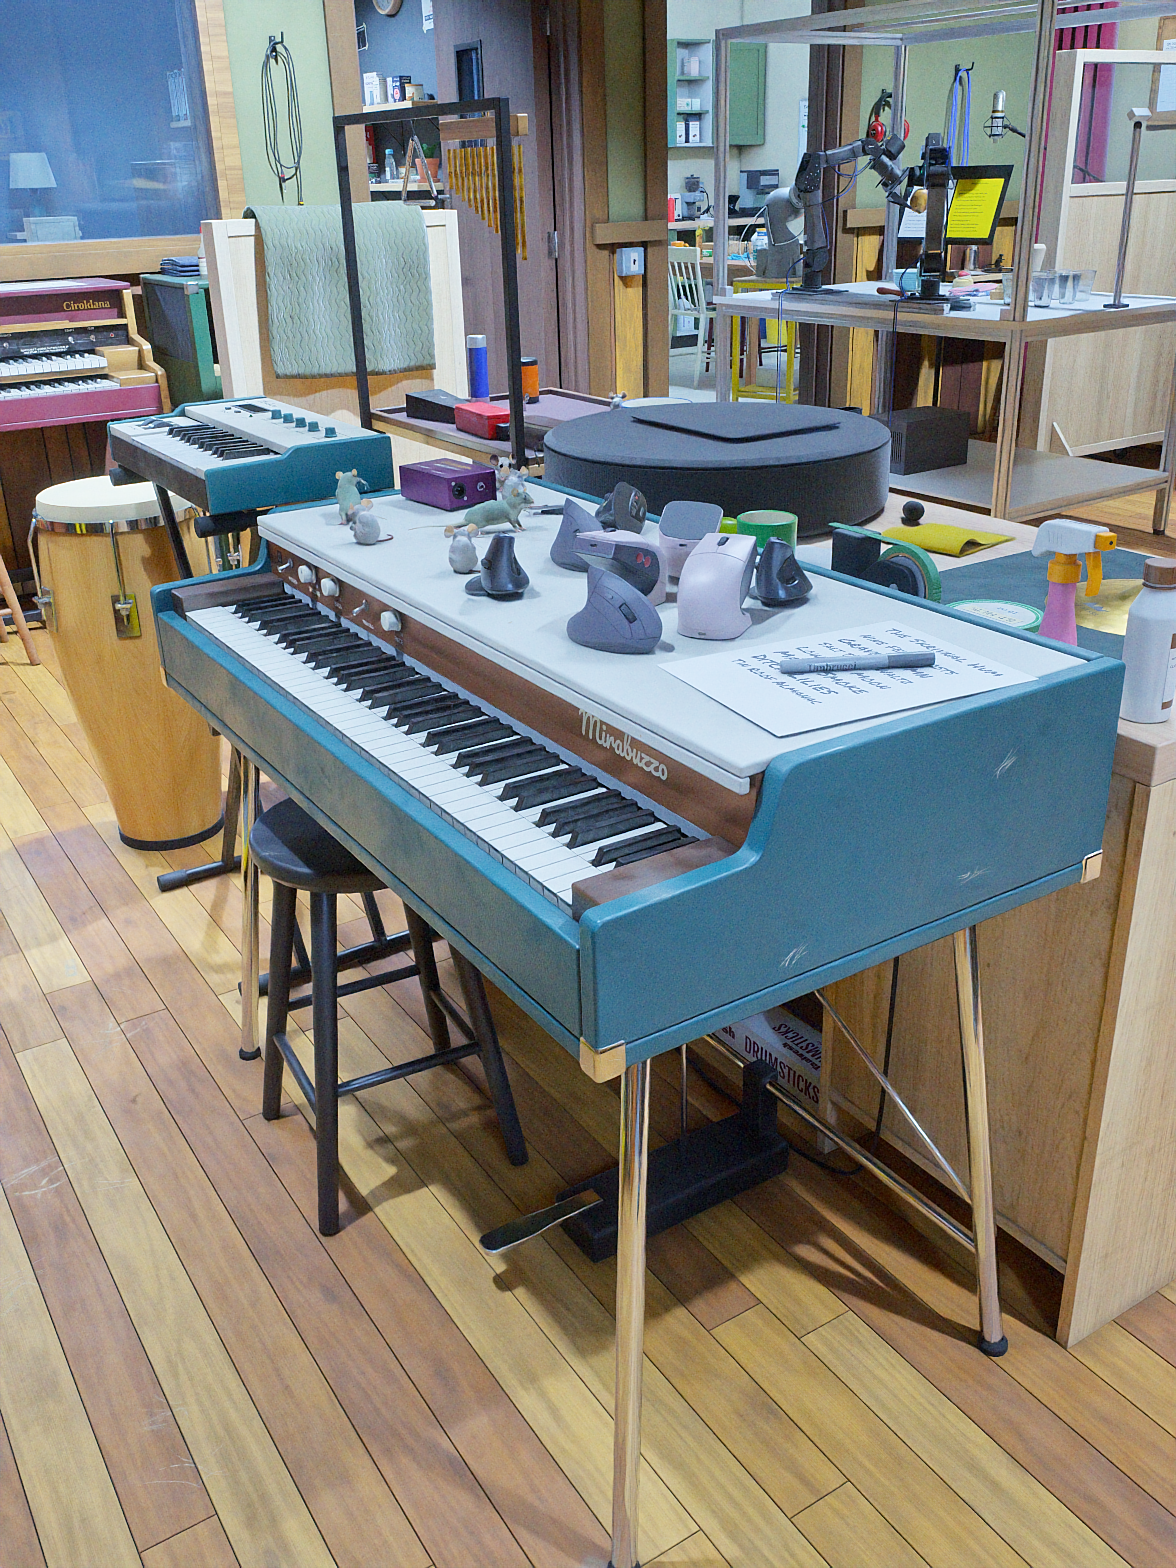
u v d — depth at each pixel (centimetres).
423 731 147.7
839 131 598.1
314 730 150.7
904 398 669.8
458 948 128.0
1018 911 154.6
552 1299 174.2
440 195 619.1
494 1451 153.8
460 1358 166.0
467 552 163.5
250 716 166.8
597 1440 154.7
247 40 459.7
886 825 118.4
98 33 837.6
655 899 106.9
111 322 425.8
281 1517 147.0
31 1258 183.6
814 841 114.1
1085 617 167.9
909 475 508.4
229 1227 187.9
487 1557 142.1
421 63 647.0
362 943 256.2
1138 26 609.6
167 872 284.8
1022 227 419.8
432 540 180.6
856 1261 178.7
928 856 122.9
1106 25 603.9
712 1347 166.4
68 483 280.0
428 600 155.4
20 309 414.8
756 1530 144.0
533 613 149.7
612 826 122.9
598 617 136.5
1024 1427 154.7
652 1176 187.1
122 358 422.2
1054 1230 162.1
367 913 252.6
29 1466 153.8
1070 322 442.2
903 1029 176.9
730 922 111.9
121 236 881.6
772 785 110.6
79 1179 197.8
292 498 211.3
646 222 557.0
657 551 148.8
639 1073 122.4
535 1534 144.3
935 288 462.2
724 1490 148.4
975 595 178.8
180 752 284.4
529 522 188.2
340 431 222.6
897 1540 142.5
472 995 187.2
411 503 201.2
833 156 490.7
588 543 145.7
